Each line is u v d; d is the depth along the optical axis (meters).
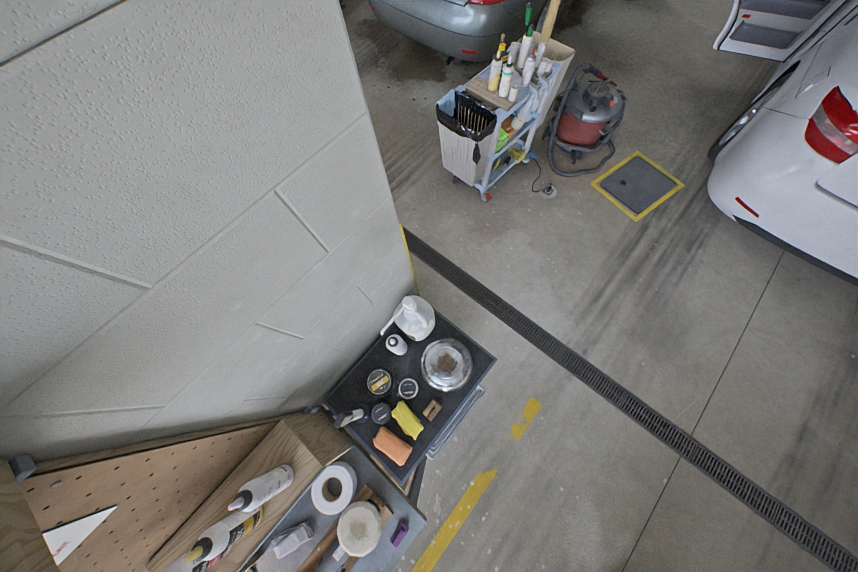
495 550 1.664
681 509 1.688
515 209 2.499
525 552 1.654
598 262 2.280
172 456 0.555
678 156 2.614
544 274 2.266
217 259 0.393
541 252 2.337
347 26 3.606
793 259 2.205
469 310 2.192
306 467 0.820
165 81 0.246
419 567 1.654
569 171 2.616
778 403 1.860
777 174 1.712
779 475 1.723
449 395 1.097
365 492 1.033
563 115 2.464
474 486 1.782
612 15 3.410
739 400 1.878
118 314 0.337
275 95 0.321
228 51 0.266
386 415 1.064
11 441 0.331
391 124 2.948
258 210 0.395
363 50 3.414
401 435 1.060
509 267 2.304
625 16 3.390
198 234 0.351
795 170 1.654
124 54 0.219
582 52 3.198
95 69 0.213
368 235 0.662
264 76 0.301
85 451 0.420
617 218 2.414
